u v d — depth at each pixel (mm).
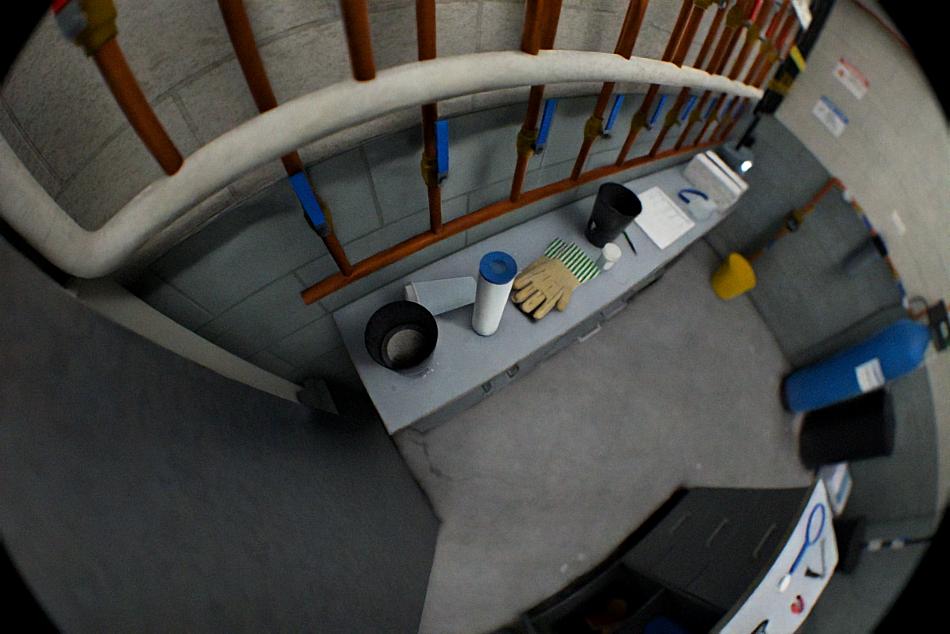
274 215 401
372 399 624
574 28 344
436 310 660
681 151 817
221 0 96
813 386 1088
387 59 292
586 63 275
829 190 813
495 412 1385
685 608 532
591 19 332
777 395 1404
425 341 596
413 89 223
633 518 1148
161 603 53
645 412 1389
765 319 1665
